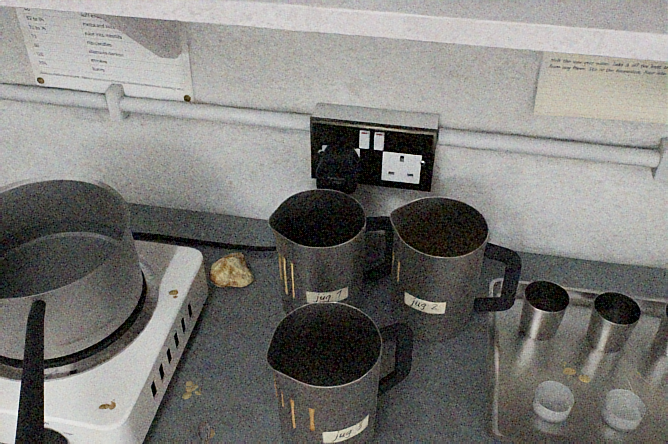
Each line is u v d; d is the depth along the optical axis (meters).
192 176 0.955
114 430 0.650
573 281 0.882
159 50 0.756
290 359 0.702
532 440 0.709
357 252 0.763
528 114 0.799
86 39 0.843
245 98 0.857
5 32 0.862
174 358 0.762
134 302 0.730
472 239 0.801
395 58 0.785
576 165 0.829
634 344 0.801
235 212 0.983
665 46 0.516
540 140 0.800
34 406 0.522
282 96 0.845
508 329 0.818
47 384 0.682
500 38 0.536
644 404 0.740
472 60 0.769
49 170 0.999
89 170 0.984
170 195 0.986
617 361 0.783
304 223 0.832
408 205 0.787
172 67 0.845
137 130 0.922
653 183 0.825
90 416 0.655
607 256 0.908
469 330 0.823
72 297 0.649
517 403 0.742
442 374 0.775
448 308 0.772
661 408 0.737
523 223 0.900
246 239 0.943
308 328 0.692
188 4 0.568
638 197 0.841
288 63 0.814
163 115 0.871
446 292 0.754
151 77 0.860
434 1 0.556
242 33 0.801
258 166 0.922
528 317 0.791
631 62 0.733
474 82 0.786
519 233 0.911
